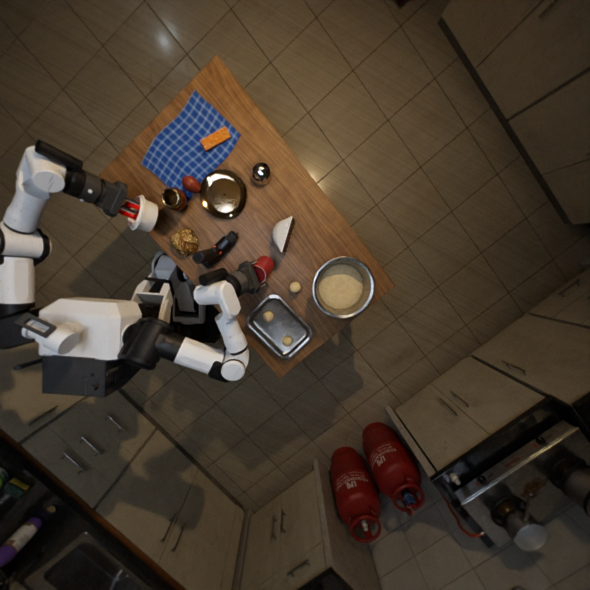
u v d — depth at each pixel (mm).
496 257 1970
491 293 2018
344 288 1118
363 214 1914
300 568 1593
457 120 1808
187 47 1726
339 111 1795
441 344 2088
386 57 1740
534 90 1492
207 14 1694
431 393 1972
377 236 1941
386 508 2080
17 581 1415
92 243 1944
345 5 1688
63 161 700
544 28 1287
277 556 1768
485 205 1905
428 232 1937
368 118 1803
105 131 1812
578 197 1688
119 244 1946
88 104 1783
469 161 1853
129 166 1072
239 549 2033
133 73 1752
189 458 2217
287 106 1789
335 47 1729
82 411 1727
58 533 1362
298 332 1196
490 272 1990
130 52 1730
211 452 2252
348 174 1866
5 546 1201
